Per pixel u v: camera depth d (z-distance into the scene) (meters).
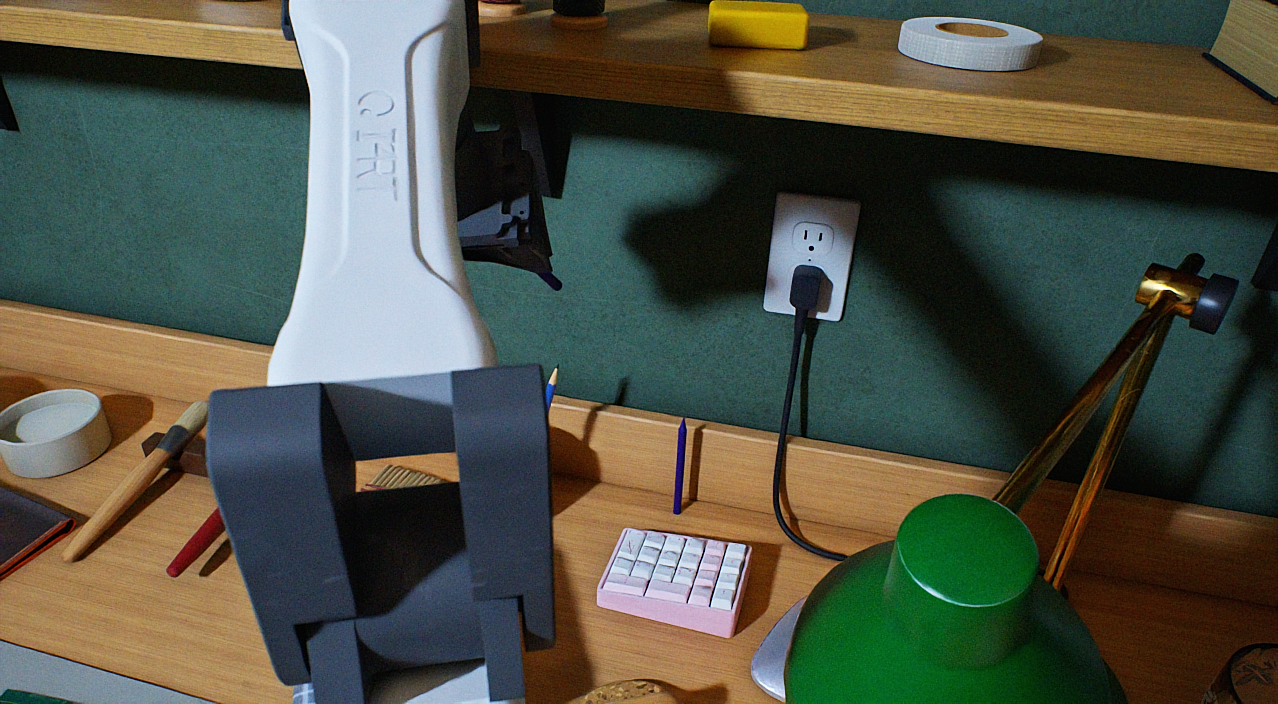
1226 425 0.727
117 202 0.897
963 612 0.306
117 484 0.858
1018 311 0.721
